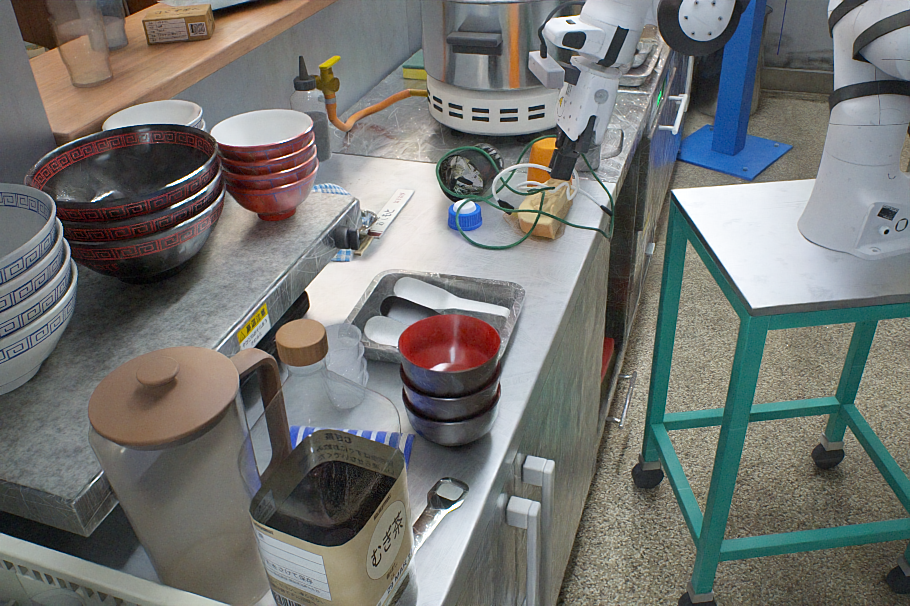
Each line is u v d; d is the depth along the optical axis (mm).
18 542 657
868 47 1108
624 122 1591
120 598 623
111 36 1355
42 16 3760
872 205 1222
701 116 3683
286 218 1040
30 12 3692
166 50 1269
